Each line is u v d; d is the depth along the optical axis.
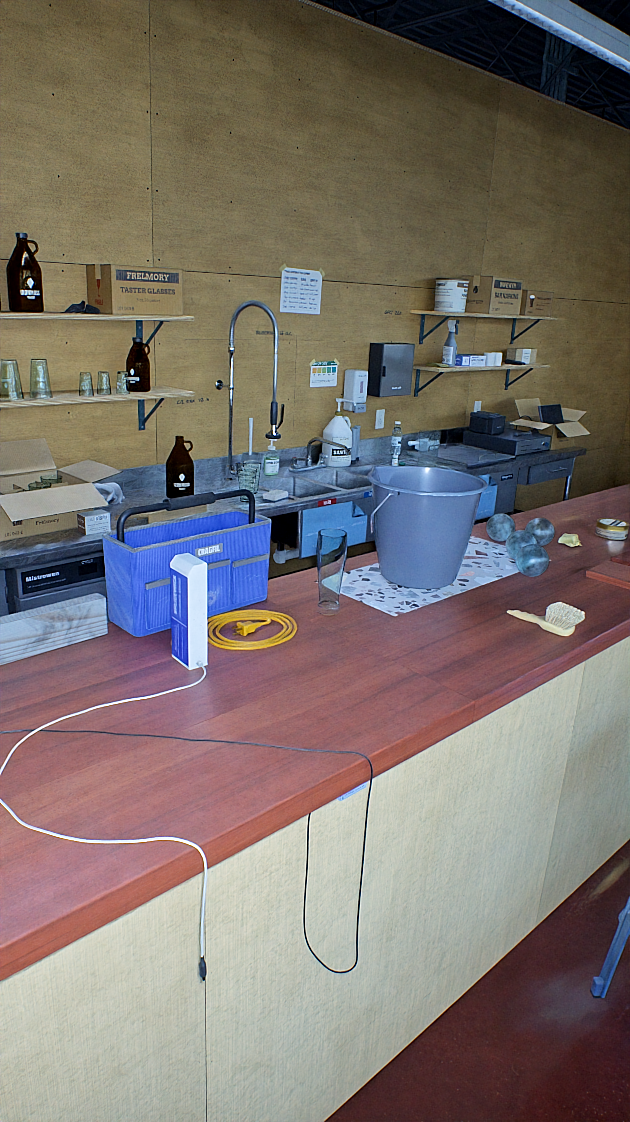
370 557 2.188
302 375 4.071
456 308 4.445
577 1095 1.800
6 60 2.699
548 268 5.354
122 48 2.963
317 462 4.292
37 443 3.102
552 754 2.013
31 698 1.352
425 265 4.486
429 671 1.525
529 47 7.169
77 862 0.970
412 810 1.591
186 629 1.460
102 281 3.004
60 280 3.055
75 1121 1.156
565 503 2.912
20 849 0.987
